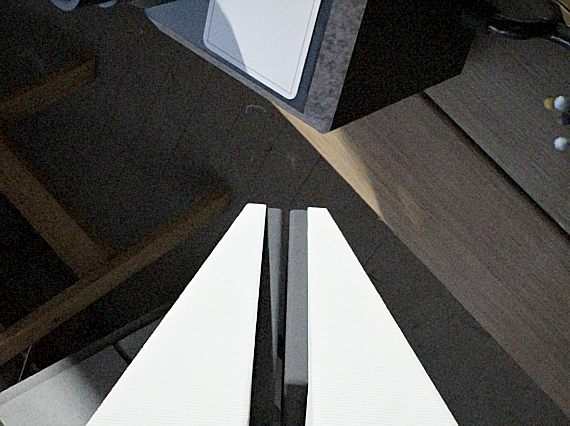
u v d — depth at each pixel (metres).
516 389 1.460
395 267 1.535
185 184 1.800
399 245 1.515
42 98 1.786
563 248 0.269
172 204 1.844
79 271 1.644
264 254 0.099
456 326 1.495
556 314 0.278
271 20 0.217
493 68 0.265
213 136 1.708
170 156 1.802
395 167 0.298
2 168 1.695
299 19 0.212
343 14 0.207
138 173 1.880
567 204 0.264
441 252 0.297
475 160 0.278
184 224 1.653
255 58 0.224
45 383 1.427
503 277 0.285
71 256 1.645
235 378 0.075
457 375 1.526
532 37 0.242
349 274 0.093
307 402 0.081
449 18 0.241
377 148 0.300
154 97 1.776
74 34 1.867
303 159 1.587
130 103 1.826
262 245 0.099
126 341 1.533
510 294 0.286
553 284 0.275
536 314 0.282
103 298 2.102
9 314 1.915
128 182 1.910
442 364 1.538
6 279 2.116
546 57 0.254
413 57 0.237
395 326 0.084
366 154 0.304
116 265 1.581
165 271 1.927
